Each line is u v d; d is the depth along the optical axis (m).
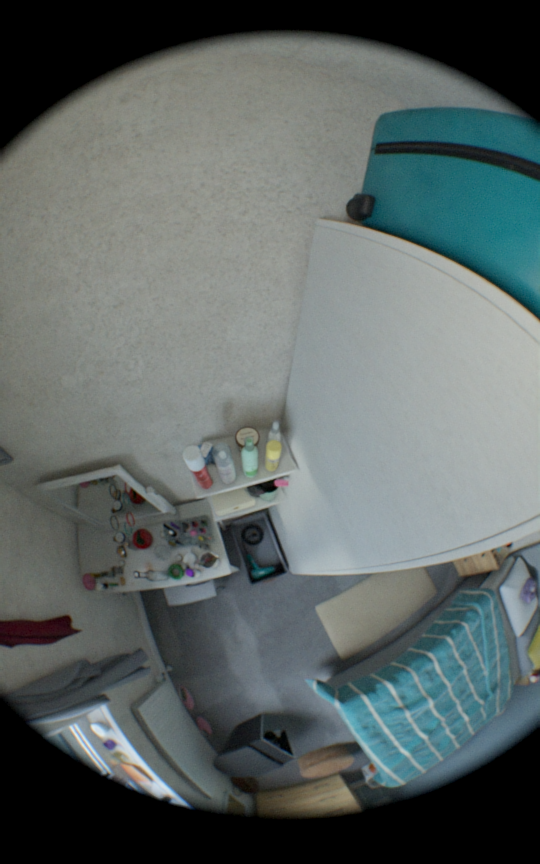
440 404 0.217
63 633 0.327
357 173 0.242
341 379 0.403
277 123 0.134
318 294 0.393
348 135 0.162
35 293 0.194
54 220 0.122
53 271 0.192
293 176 0.237
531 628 0.505
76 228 0.163
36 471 0.496
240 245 0.331
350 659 1.085
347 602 1.408
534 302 0.095
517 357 0.118
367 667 0.919
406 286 0.211
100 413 0.489
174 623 1.154
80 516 0.730
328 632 1.243
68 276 0.219
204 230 0.283
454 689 0.446
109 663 0.459
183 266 0.324
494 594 0.870
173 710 0.495
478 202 0.089
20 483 0.482
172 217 0.240
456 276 0.147
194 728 0.448
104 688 0.248
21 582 0.301
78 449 0.537
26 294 0.180
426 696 0.468
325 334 0.413
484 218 0.095
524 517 0.122
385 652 1.025
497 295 0.116
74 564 0.716
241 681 0.918
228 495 0.913
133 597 1.134
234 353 0.535
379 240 0.215
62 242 0.164
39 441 0.429
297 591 1.462
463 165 0.068
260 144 0.169
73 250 0.190
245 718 0.663
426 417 0.241
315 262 0.365
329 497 0.571
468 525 0.193
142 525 0.970
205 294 0.388
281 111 0.111
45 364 0.307
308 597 1.435
